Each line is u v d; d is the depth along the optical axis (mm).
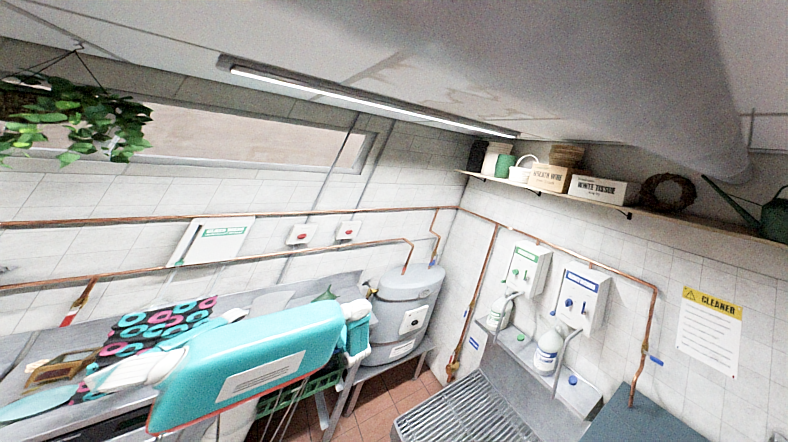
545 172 1650
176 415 795
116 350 993
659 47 123
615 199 1313
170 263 1269
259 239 1568
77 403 943
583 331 1319
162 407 783
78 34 817
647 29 110
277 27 529
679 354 1158
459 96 935
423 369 2051
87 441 912
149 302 1295
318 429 1533
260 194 1558
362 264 1992
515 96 151
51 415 901
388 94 1091
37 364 1042
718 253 1202
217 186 1432
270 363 945
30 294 1079
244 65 833
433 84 815
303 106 1679
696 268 1228
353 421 1603
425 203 2336
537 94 140
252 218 1486
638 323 1296
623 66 123
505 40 92
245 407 953
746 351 1035
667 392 1138
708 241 1241
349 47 587
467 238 2340
